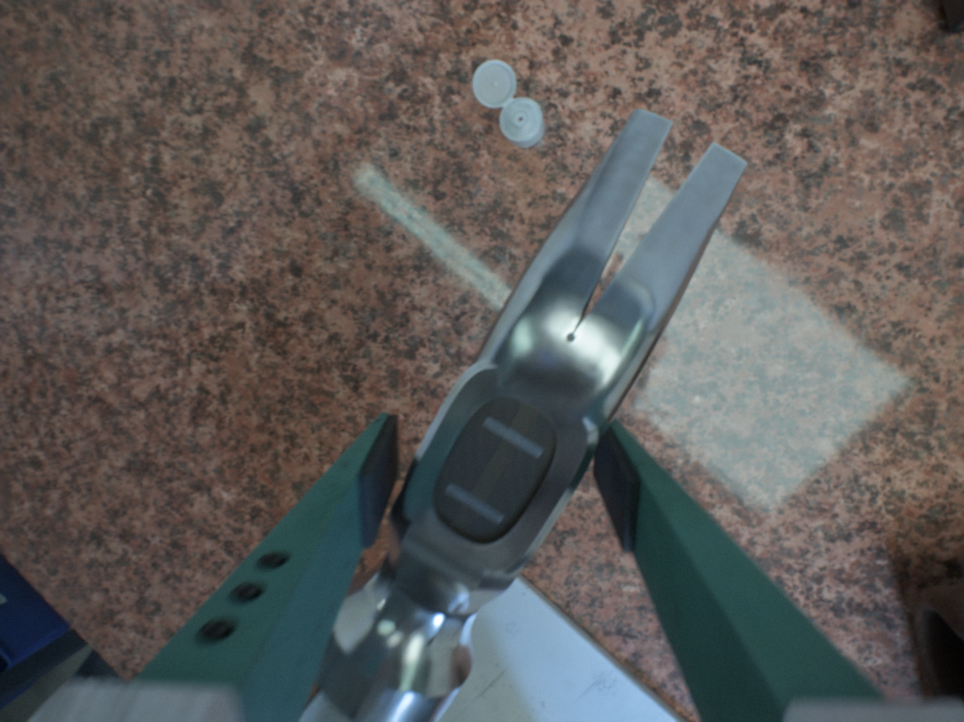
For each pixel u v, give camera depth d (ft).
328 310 1.239
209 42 1.227
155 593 1.446
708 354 1.071
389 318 1.209
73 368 1.420
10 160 1.389
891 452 1.018
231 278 1.284
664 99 1.035
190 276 1.308
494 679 1.221
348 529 0.301
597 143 1.071
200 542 1.393
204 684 0.169
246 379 1.307
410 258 1.182
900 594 1.043
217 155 1.255
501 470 0.332
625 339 0.307
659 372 1.096
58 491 1.481
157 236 1.316
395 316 1.205
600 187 0.342
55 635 4.210
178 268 1.313
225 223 1.271
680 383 1.089
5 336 1.460
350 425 1.260
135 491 1.421
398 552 0.366
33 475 1.495
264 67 1.205
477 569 0.340
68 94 1.327
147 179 1.304
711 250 1.048
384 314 1.210
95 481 1.447
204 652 0.182
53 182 1.366
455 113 1.125
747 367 1.058
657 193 1.057
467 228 1.147
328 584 0.264
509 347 0.319
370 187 1.183
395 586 0.397
